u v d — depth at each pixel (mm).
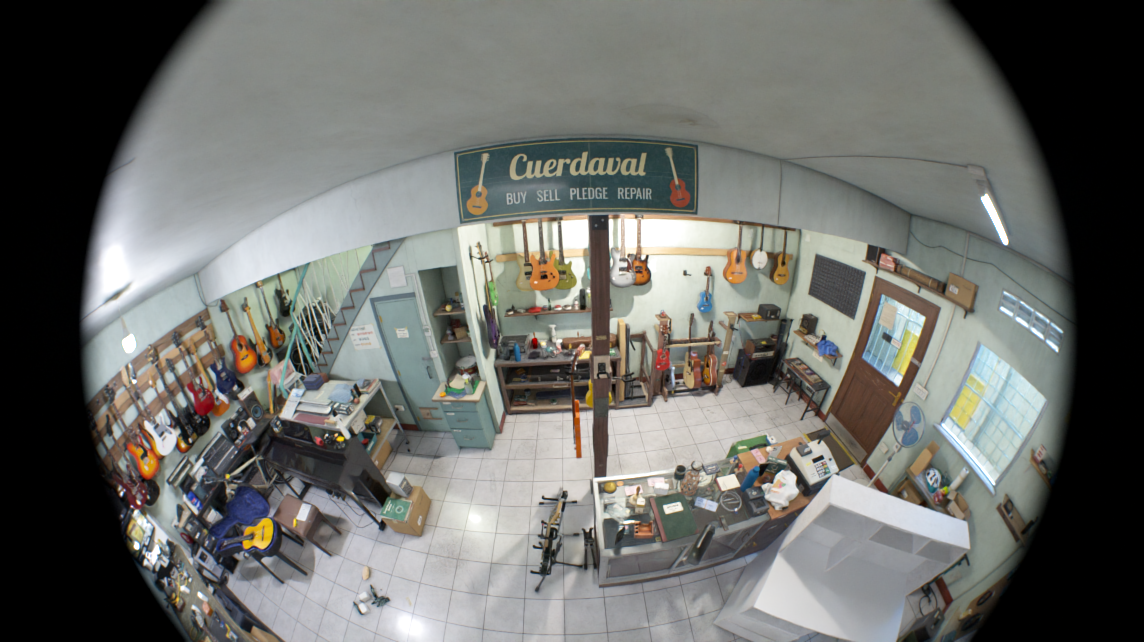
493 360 3213
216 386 1368
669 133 1106
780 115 601
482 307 2900
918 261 1294
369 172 1135
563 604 1469
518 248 3162
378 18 163
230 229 762
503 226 3038
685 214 1388
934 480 853
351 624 907
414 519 1895
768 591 885
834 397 2642
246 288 1991
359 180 1175
